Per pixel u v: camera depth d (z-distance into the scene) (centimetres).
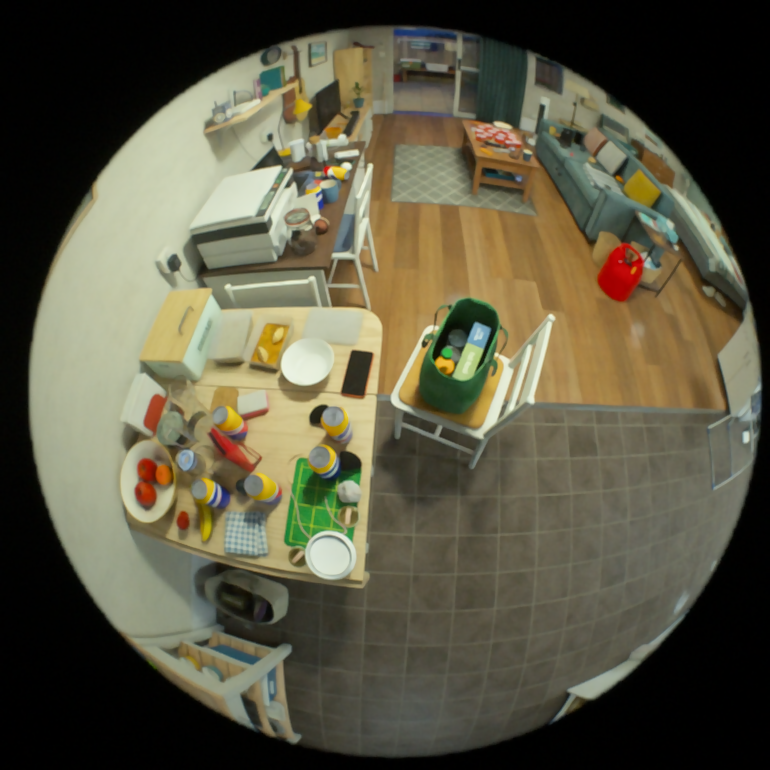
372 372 98.8
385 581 139.5
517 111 318.0
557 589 134.0
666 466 157.2
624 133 273.3
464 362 107.9
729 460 152.3
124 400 84.2
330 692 111.2
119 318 77.9
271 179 107.8
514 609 131.3
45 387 42.5
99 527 62.8
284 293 111.8
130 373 87.0
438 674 117.3
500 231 234.6
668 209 175.6
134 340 87.7
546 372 183.7
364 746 86.9
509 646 122.3
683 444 162.4
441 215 240.9
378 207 245.2
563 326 197.5
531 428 170.0
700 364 188.9
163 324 90.9
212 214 100.0
